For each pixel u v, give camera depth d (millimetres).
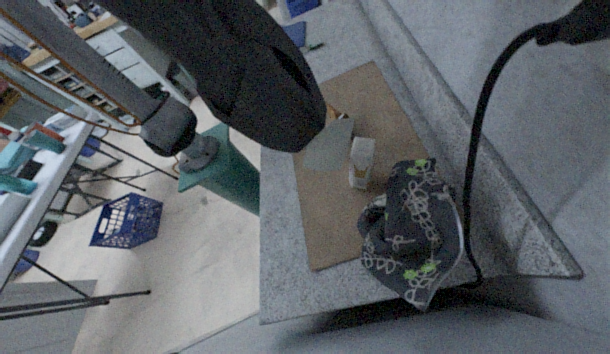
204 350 356
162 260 1430
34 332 1167
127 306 1340
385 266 255
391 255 224
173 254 1427
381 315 313
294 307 276
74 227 1866
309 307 271
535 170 193
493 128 231
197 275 1302
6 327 1080
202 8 107
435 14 290
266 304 288
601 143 143
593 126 145
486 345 157
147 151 2102
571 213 170
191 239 1443
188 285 1288
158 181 1834
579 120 152
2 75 206
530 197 203
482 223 260
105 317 1348
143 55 1778
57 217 1926
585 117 148
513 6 183
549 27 92
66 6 1686
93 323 1352
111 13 110
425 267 217
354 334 254
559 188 175
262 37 127
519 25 181
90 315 1387
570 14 92
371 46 486
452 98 278
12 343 1087
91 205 1894
